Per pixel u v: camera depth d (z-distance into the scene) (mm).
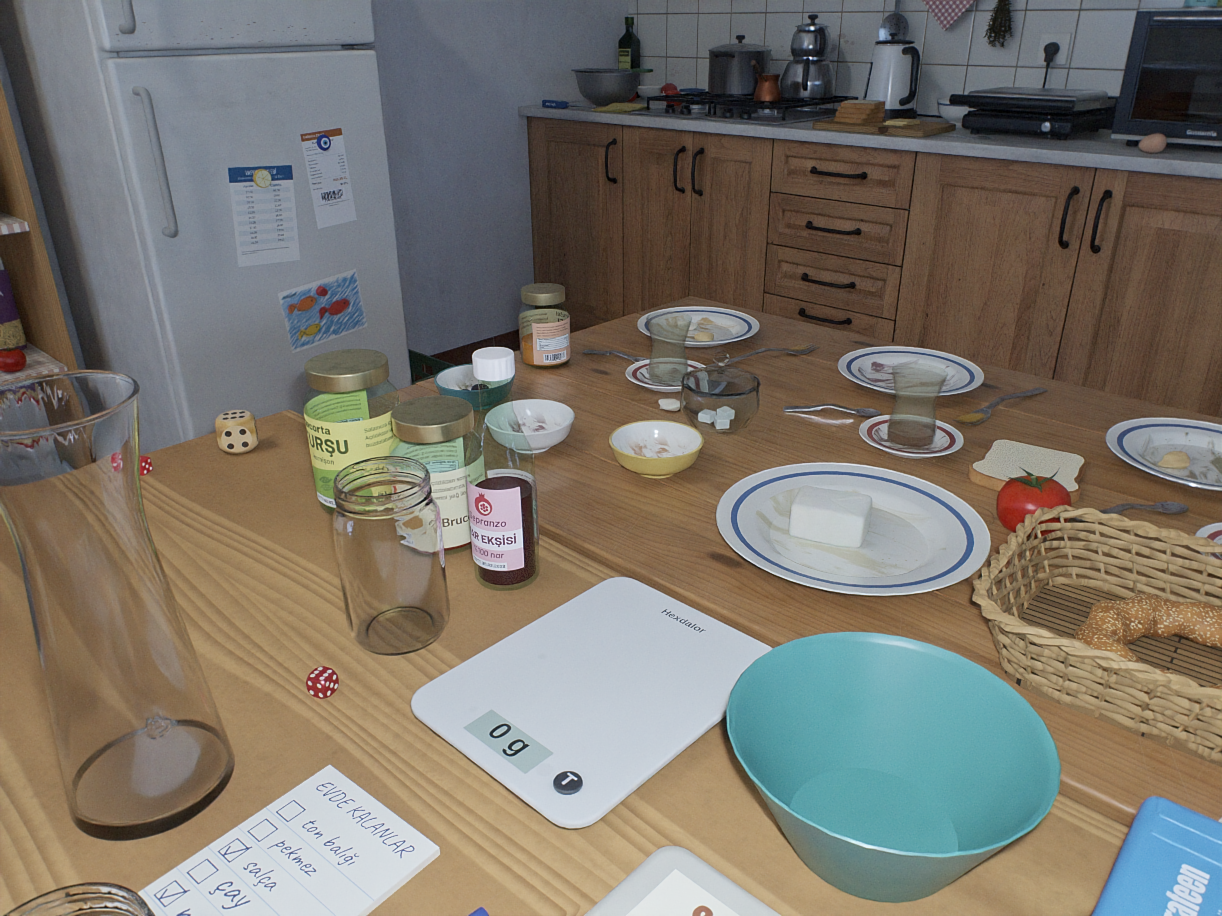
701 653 675
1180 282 2130
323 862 525
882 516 925
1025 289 2375
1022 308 2396
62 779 592
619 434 1046
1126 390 2284
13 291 2346
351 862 525
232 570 815
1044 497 872
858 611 787
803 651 585
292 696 663
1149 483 996
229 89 1935
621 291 3353
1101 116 2463
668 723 609
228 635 729
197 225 1968
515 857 535
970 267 2453
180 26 1833
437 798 576
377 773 595
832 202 2667
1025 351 2430
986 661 725
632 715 616
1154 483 996
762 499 931
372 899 503
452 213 3316
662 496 977
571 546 906
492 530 754
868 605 795
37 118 2120
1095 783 609
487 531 756
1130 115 2205
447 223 3313
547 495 982
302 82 2043
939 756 568
